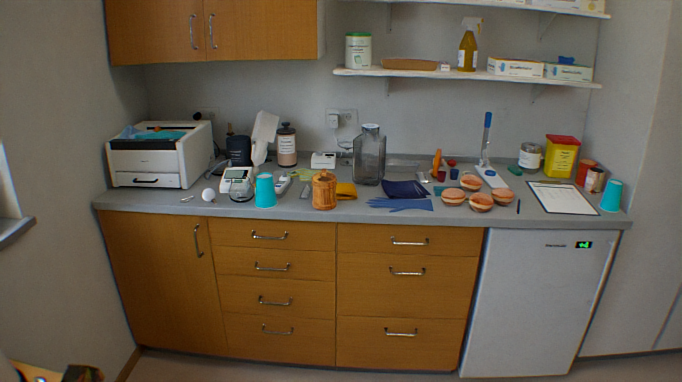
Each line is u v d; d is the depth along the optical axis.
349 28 1.820
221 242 1.610
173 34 1.575
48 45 1.267
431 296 1.629
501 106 1.896
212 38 1.533
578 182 1.712
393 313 1.677
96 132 1.610
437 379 1.855
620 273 1.593
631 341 1.738
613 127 1.612
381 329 1.716
